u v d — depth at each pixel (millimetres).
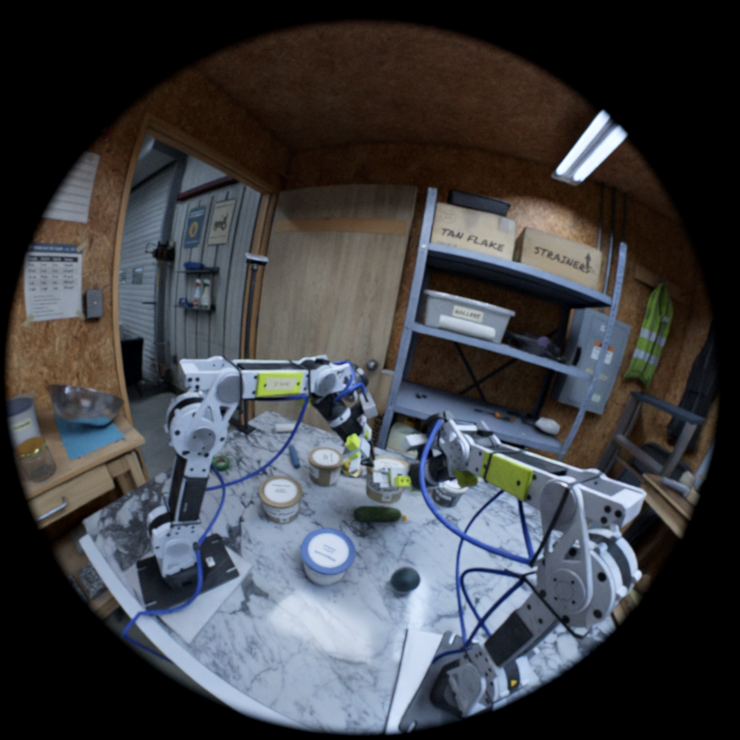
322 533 444
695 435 533
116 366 720
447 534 571
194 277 1827
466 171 1001
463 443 323
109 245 544
